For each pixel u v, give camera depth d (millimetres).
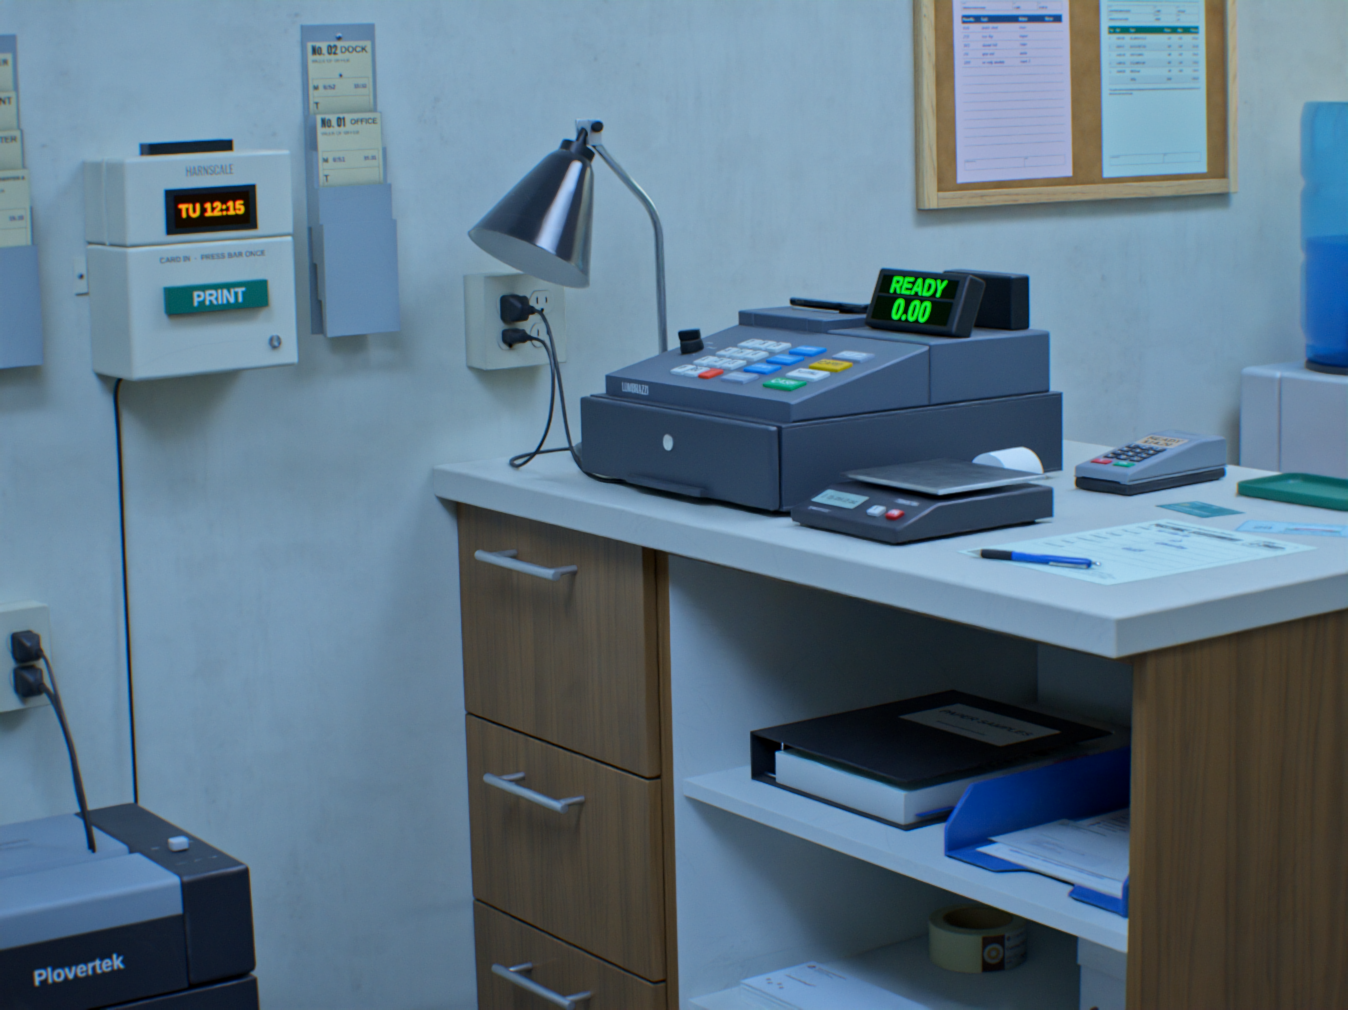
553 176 3002
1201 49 3782
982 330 2912
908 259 3517
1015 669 3146
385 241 3006
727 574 2874
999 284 2906
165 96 2864
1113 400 3776
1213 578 2348
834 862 3016
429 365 3107
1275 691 2348
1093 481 2826
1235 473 2936
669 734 2862
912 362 2788
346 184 2986
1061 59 3621
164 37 2854
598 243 3225
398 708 3139
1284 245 3954
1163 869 2289
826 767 2767
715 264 3332
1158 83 3737
